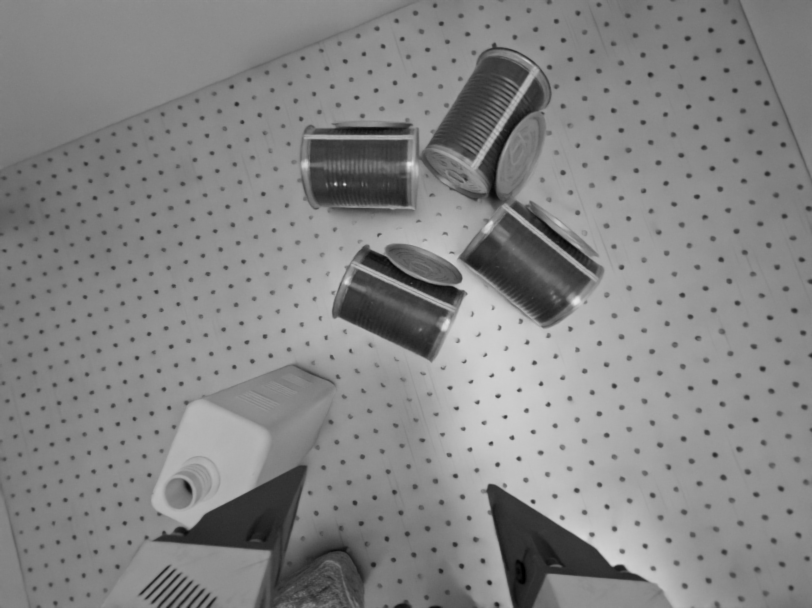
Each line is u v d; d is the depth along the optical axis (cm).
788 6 35.6
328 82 44.8
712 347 39.0
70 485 46.9
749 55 39.5
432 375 42.2
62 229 48.3
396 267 36.1
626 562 39.2
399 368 42.7
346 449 43.1
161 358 46.1
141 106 46.5
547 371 40.8
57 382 47.6
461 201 42.5
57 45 35.8
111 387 46.7
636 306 40.2
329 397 40.8
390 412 42.6
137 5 34.5
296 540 43.4
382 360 42.9
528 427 40.8
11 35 33.7
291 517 15.6
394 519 42.1
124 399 46.5
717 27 40.0
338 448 43.2
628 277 40.2
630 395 39.7
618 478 39.6
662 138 40.3
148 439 45.9
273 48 44.0
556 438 40.4
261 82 45.8
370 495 42.5
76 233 48.1
